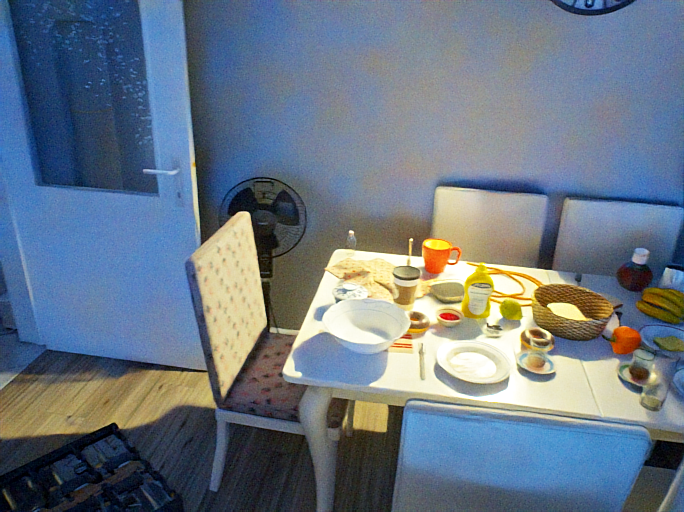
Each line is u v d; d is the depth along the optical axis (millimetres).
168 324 2679
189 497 2076
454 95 2383
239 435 2380
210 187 2742
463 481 1191
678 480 1142
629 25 2170
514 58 2285
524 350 1690
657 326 1808
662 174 2380
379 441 2379
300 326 2994
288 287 2906
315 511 2041
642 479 1630
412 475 1212
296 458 2273
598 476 1128
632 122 2314
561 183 2464
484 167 2489
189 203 2394
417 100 2416
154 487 1943
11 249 2706
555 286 1918
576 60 2252
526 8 2203
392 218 2658
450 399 1481
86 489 1923
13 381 2645
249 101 2534
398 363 1606
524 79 2312
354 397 1616
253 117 2562
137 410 2497
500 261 2499
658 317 1858
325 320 1665
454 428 1117
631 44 2196
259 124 2571
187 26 2440
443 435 1131
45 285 2701
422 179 2556
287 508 2048
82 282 2658
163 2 2067
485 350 1653
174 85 2190
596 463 1111
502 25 2242
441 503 1242
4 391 2577
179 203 2396
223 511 2025
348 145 2546
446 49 2313
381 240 2713
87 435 2131
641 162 2373
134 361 2826
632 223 2362
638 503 1546
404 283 1793
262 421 1906
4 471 2150
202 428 2410
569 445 1096
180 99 2210
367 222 2686
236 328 1963
